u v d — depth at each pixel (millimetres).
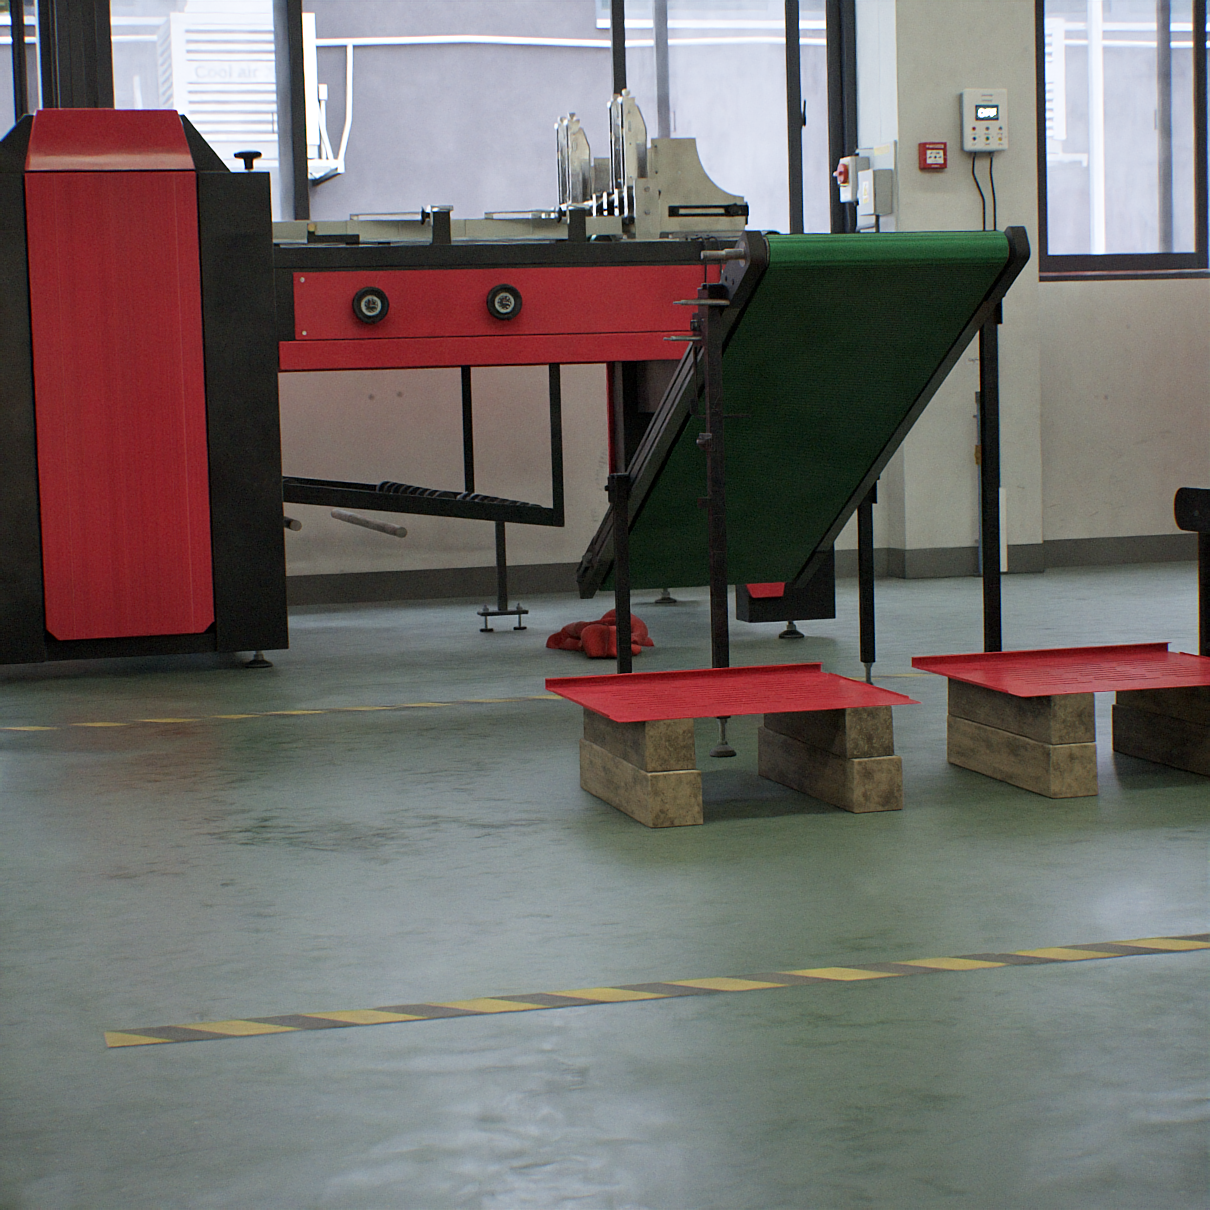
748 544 5990
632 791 4362
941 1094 2668
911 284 4960
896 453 9106
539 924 3549
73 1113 2690
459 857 4061
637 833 4228
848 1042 2884
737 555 6039
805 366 5209
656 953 3352
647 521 5789
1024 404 9139
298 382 8659
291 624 8042
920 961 3258
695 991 3135
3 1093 2774
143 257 6614
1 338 6562
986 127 8947
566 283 6923
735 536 5937
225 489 6731
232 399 6718
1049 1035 2889
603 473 8945
